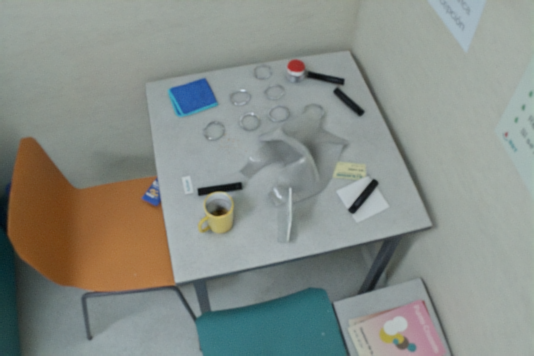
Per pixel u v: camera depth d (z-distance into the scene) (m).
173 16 1.590
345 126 1.636
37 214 1.510
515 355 1.164
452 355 1.542
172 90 1.697
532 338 1.081
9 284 1.940
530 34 0.910
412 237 1.721
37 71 1.603
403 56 1.509
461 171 1.319
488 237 1.238
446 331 1.566
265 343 1.534
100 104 1.821
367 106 1.686
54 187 1.671
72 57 1.604
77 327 1.983
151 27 1.602
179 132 1.611
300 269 2.158
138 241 1.720
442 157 1.409
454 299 1.481
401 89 1.576
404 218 1.451
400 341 1.528
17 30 1.440
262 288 2.108
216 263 1.366
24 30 1.450
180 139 1.595
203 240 1.403
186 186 1.499
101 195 1.813
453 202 1.394
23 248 1.358
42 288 2.071
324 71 1.773
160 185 1.500
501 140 1.103
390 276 1.996
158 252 1.694
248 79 1.743
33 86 1.651
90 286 1.611
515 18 0.944
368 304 1.606
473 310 1.370
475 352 1.384
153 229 1.745
